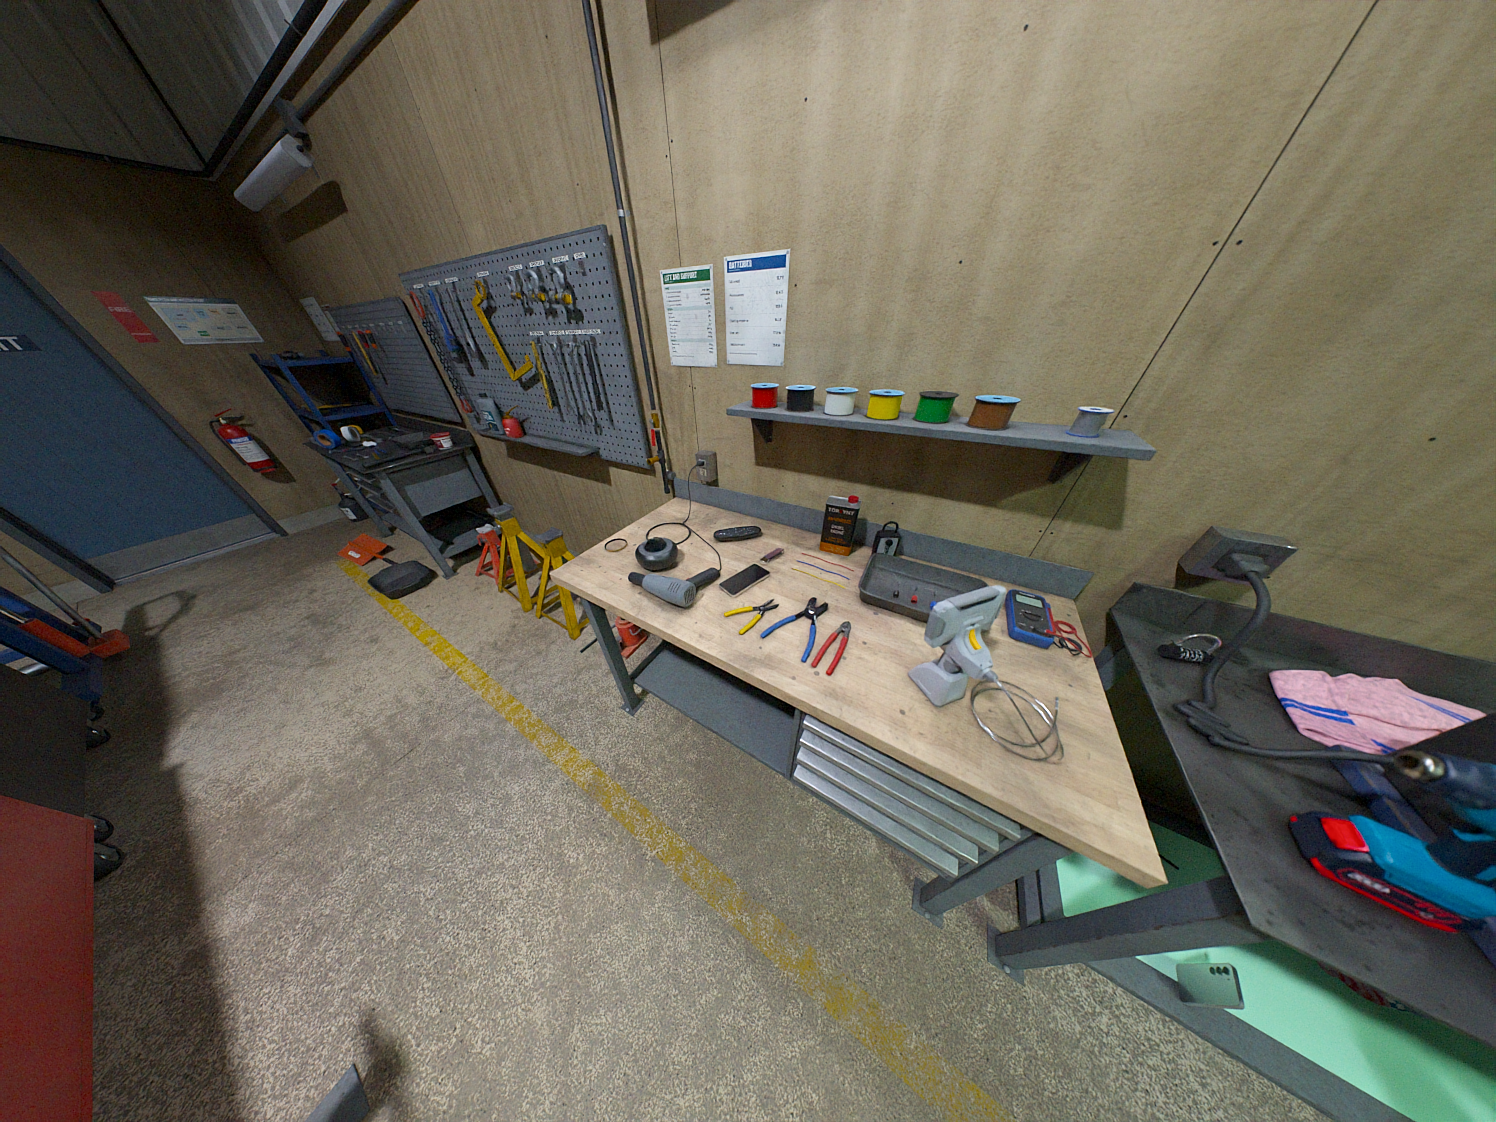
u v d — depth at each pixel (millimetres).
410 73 1196
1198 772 584
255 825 1298
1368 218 502
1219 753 608
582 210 1129
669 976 967
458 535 2751
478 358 1831
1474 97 432
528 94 1026
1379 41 442
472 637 2070
